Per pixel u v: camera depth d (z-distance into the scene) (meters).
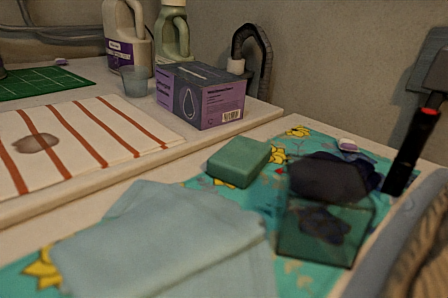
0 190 0.345
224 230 0.286
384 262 0.296
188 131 0.529
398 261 0.250
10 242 0.285
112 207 0.331
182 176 0.401
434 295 0.211
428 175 0.455
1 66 0.681
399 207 0.378
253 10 0.803
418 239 0.266
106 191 0.362
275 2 0.749
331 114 0.731
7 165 0.391
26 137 0.461
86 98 0.635
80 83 0.711
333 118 0.730
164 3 0.651
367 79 0.646
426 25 0.549
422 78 0.570
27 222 0.337
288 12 0.732
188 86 0.525
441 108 0.569
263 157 0.409
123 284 0.228
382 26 0.596
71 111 0.562
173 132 0.512
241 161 0.386
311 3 0.684
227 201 0.350
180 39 0.665
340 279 0.274
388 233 0.334
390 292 0.219
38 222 0.309
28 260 0.267
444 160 0.591
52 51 0.914
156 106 0.626
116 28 0.735
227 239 0.277
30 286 0.246
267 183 0.398
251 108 0.661
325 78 0.714
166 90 0.593
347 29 0.644
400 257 0.254
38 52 0.889
